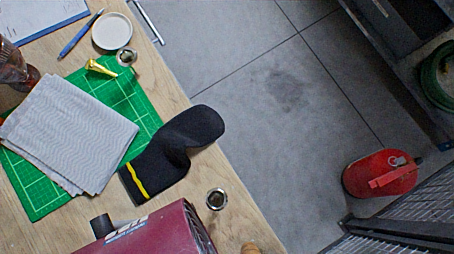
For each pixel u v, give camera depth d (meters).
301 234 1.520
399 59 1.543
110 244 0.459
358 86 1.647
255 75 1.668
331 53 1.682
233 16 1.730
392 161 1.174
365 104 1.630
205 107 0.734
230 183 0.696
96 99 0.717
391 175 1.093
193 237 0.429
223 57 1.689
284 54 1.686
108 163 0.695
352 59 1.674
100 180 0.691
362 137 1.599
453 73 1.526
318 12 1.726
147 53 0.754
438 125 1.498
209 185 0.696
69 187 0.693
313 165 1.578
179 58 1.692
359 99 1.635
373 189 1.259
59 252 0.676
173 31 1.721
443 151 1.580
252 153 1.594
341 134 1.604
